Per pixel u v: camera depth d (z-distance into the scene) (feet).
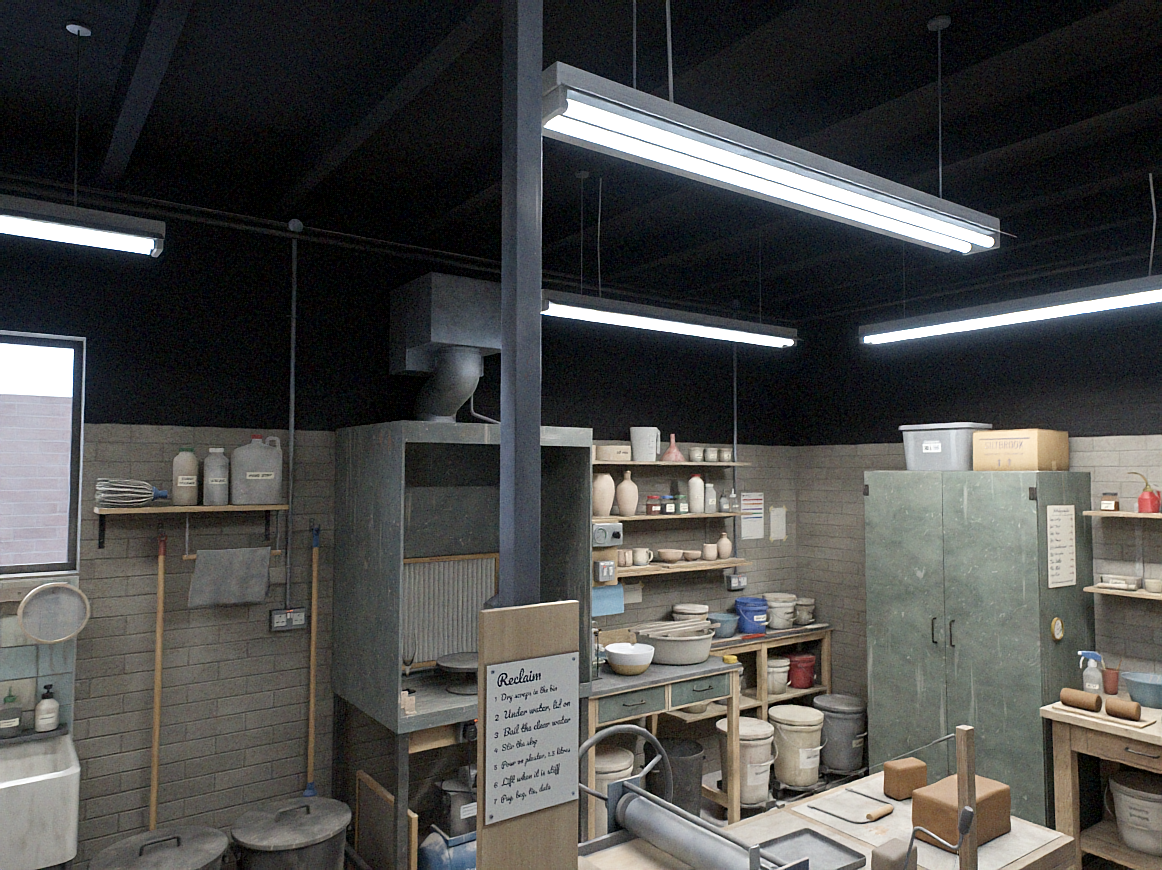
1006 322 11.496
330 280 12.059
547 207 12.610
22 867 8.243
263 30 7.633
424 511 12.200
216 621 10.989
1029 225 12.784
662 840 6.601
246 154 10.585
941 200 7.079
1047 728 12.055
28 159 9.952
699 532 16.277
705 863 6.201
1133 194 11.637
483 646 4.048
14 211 7.092
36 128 9.862
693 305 16.088
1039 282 13.920
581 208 11.137
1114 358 12.959
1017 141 8.955
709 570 16.248
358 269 12.316
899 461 15.966
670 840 6.529
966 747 7.012
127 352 10.484
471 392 12.018
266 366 11.480
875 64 8.102
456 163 10.839
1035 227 12.709
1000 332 14.431
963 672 12.963
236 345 11.257
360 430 11.185
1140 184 11.571
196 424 10.926
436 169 11.056
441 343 11.482
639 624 15.287
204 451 10.972
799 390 18.016
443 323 11.449
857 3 7.168
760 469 17.389
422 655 12.069
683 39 7.411
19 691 9.693
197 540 10.885
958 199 11.613
